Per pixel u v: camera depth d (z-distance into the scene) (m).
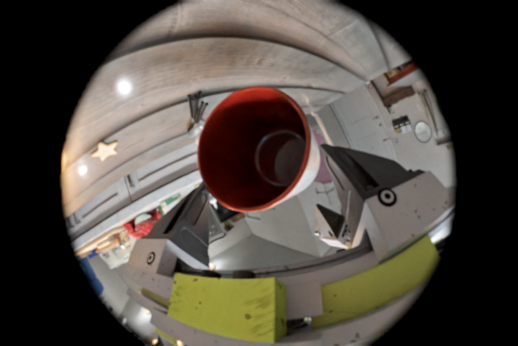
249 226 4.650
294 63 0.214
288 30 0.116
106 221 0.315
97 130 0.103
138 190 0.421
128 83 0.089
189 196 0.102
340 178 0.068
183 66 0.125
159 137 0.266
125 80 0.081
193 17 0.058
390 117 1.774
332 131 2.717
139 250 0.060
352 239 0.059
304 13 0.081
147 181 0.443
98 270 1.534
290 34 0.126
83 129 0.076
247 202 0.104
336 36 0.129
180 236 0.070
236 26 0.092
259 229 3.992
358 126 2.536
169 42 0.075
